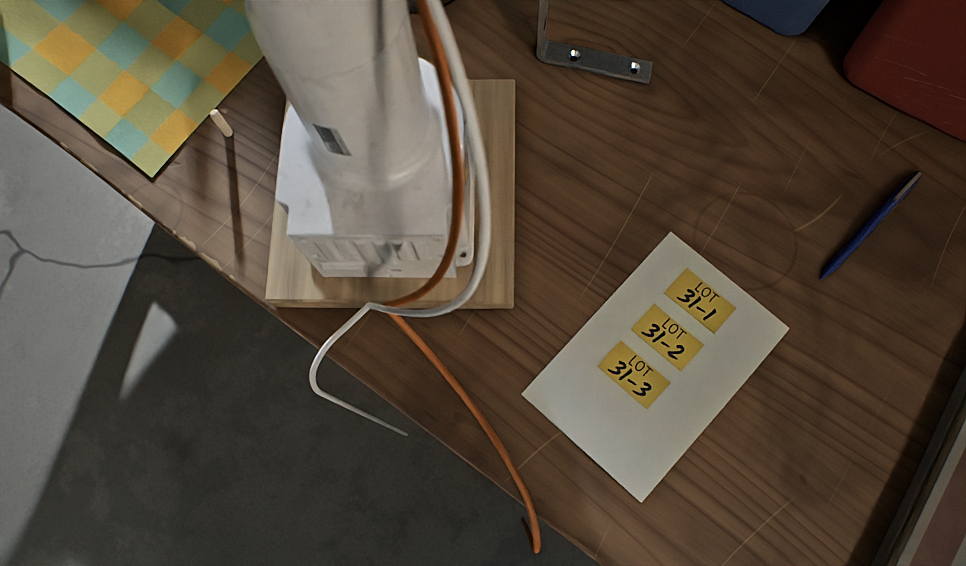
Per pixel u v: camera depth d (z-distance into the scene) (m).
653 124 0.474
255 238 0.463
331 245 0.378
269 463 1.288
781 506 0.413
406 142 0.347
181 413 1.314
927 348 0.433
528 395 0.432
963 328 0.435
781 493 0.415
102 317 1.365
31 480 1.292
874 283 0.444
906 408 0.424
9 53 0.502
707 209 0.459
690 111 0.476
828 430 0.423
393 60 0.285
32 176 1.445
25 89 0.497
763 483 0.417
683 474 0.420
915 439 0.420
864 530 0.408
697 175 0.464
